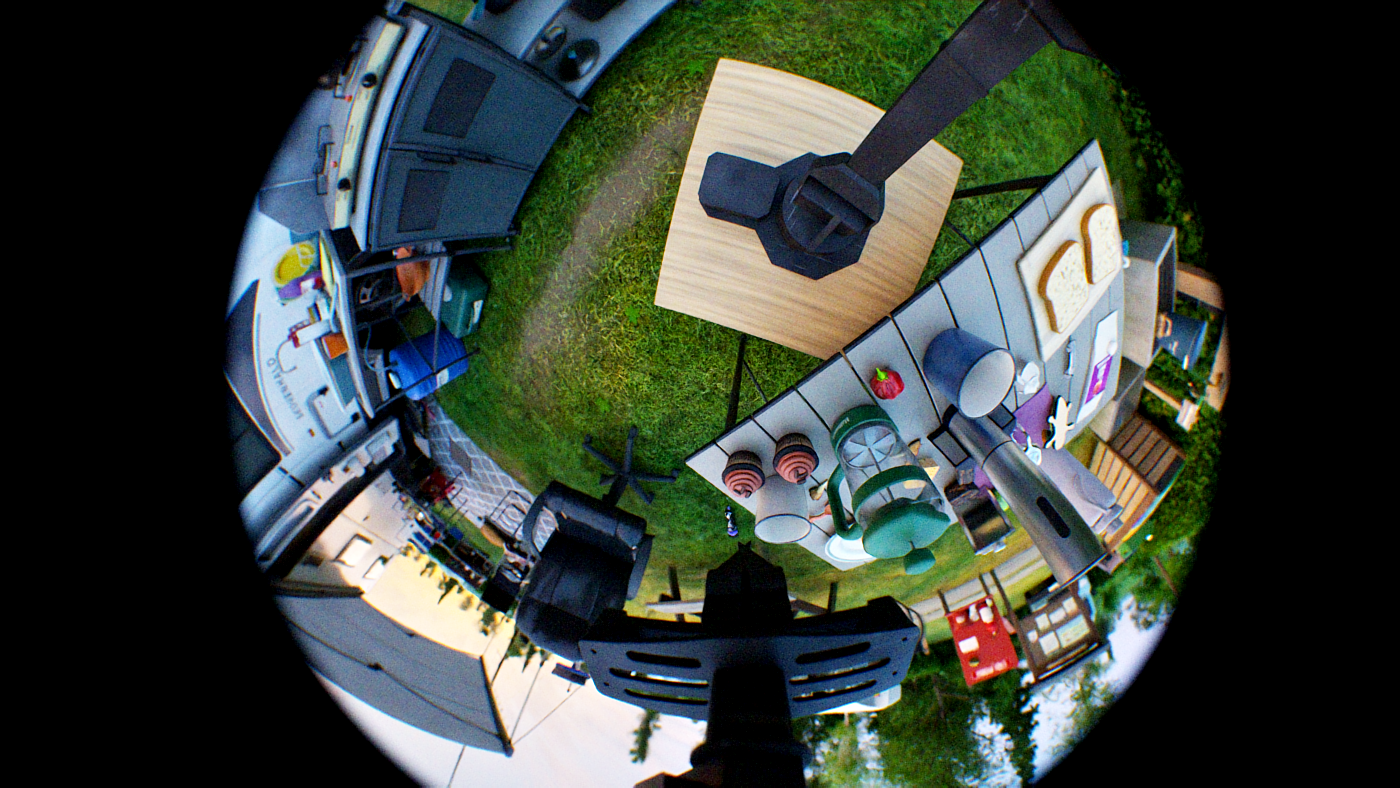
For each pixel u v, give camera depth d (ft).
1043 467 0.974
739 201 1.070
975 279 0.707
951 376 0.712
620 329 3.470
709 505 5.185
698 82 1.863
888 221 1.140
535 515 2.892
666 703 0.208
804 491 1.242
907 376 0.941
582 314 3.417
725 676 0.204
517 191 2.197
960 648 5.369
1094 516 0.500
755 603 0.319
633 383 3.803
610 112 2.063
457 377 4.405
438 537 7.315
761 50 1.591
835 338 1.513
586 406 4.258
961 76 0.200
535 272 3.134
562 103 1.617
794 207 0.982
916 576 6.721
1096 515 0.489
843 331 1.485
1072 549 0.265
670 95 1.951
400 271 1.791
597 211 2.699
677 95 1.956
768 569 0.375
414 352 2.889
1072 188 0.377
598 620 0.273
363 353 2.324
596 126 2.138
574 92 1.656
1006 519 0.938
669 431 4.251
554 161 2.314
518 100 1.216
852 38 1.322
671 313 3.281
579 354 3.752
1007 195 1.816
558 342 3.688
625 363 3.729
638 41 1.546
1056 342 0.689
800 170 1.068
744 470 1.111
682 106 2.024
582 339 3.612
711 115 0.985
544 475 5.629
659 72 1.788
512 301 3.420
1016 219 0.551
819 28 1.327
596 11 1.063
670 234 1.332
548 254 3.012
